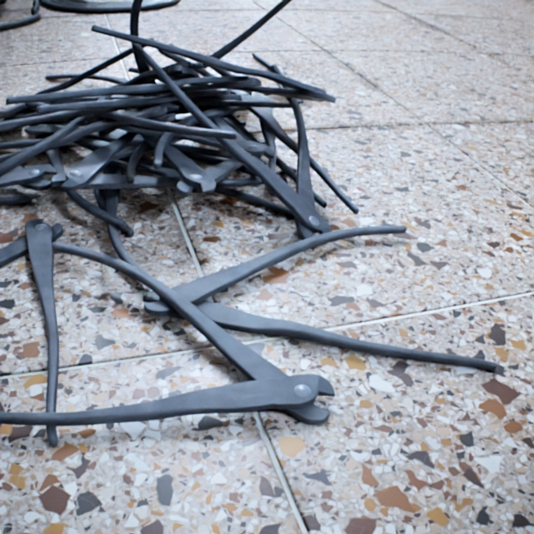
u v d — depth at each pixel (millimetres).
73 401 310
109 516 255
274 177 454
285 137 529
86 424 290
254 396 308
